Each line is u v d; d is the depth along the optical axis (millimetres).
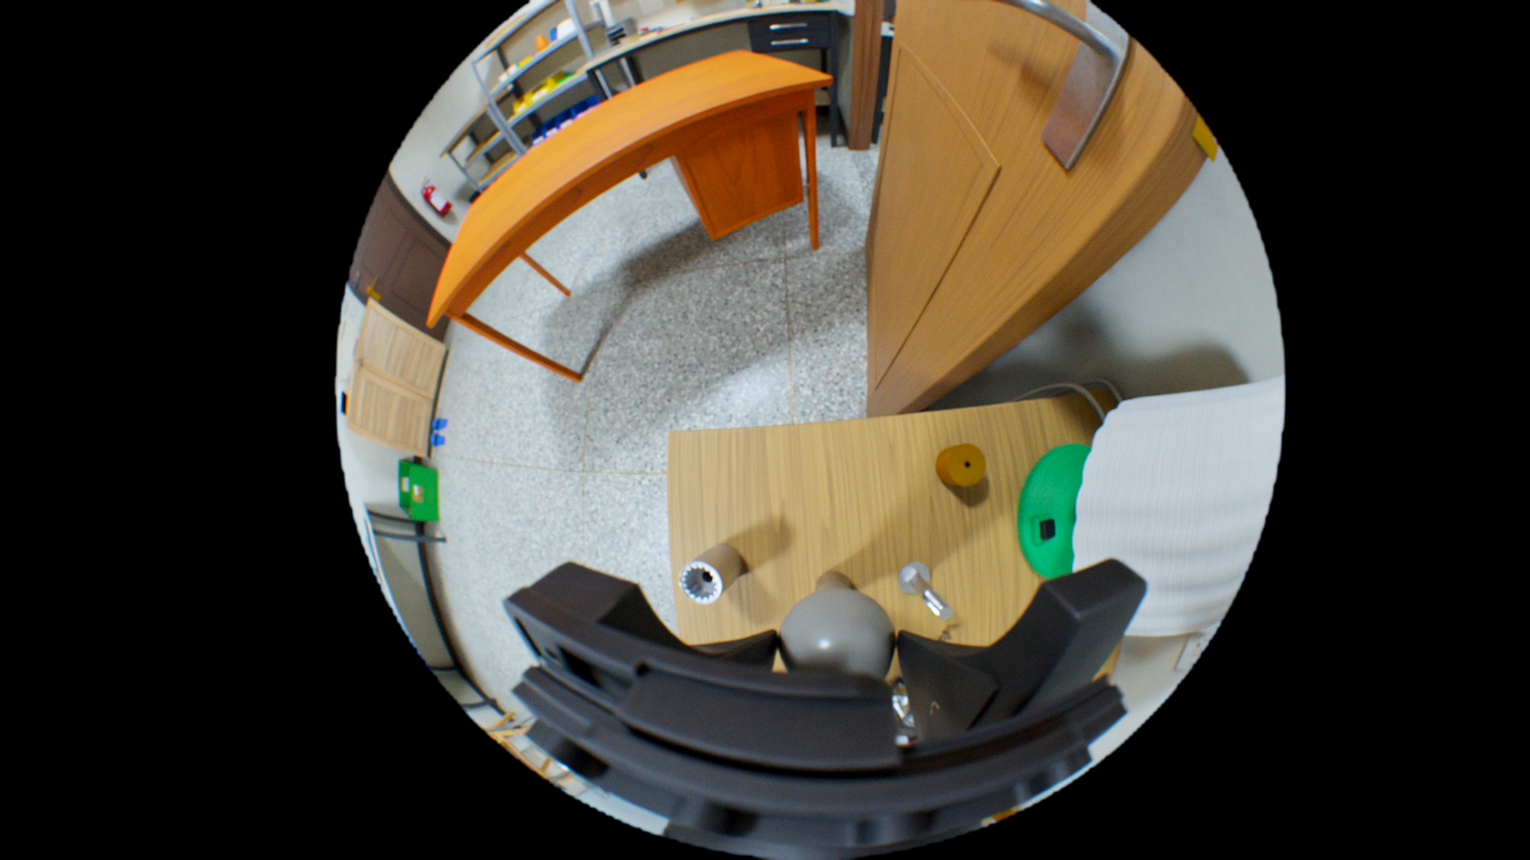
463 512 877
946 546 185
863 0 577
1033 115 115
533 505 908
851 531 193
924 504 195
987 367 503
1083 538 98
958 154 246
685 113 469
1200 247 82
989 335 223
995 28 99
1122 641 122
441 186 827
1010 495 192
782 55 1201
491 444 1000
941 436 210
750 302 1140
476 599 710
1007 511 189
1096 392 212
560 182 431
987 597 169
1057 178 115
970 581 174
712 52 1104
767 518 198
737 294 1156
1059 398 213
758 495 203
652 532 882
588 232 1388
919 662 71
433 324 377
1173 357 140
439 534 810
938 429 212
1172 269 124
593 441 990
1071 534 147
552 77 737
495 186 550
